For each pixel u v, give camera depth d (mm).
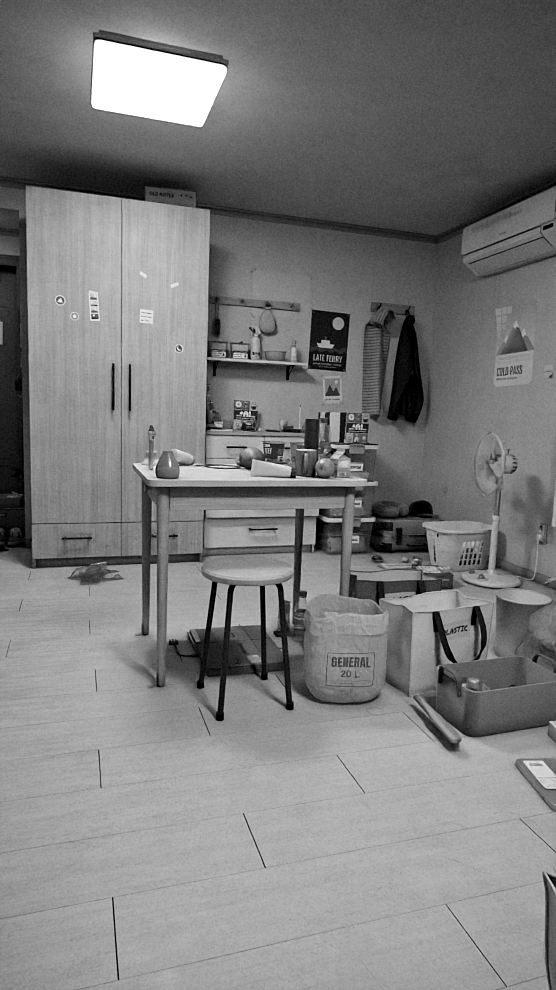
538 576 3672
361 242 4504
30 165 3546
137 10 2129
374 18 2127
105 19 2185
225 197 3961
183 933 1128
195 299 3635
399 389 4598
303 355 4495
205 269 3628
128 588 3270
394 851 1361
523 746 1820
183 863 1302
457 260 4446
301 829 1422
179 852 1334
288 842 1377
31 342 3407
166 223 3528
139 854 1324
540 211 3355
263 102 2730
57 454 3529
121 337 3566
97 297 3474
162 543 2046
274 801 1521
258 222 4265
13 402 5170
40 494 3533
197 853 1333
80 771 1617
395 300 4647
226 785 1579
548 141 3010
